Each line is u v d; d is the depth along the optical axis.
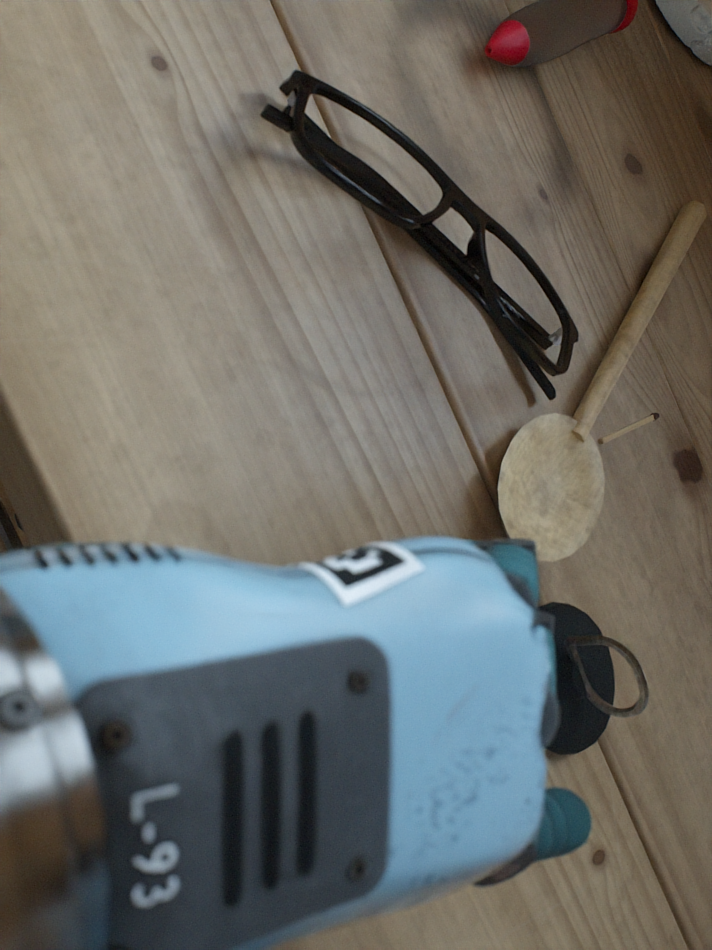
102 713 0.079
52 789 0.064
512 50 0.312
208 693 0.085
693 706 0.314
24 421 0.182
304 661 0.094
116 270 0.204
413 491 0.249
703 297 0.396
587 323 0.328
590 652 0.272
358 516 0.234
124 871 0.078
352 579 0.106
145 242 0.211
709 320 0.394
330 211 0.255
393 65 0.290
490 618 0.111
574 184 0.347
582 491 0.284
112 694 0.080
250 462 0.216
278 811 0.089
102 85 0.214
